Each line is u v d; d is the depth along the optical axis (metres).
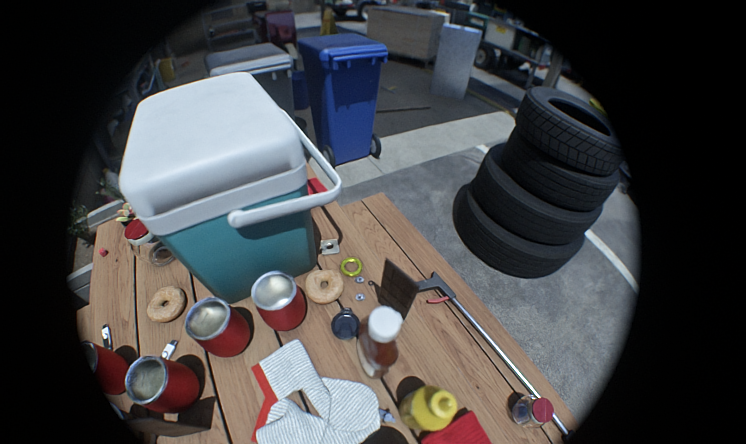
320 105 1.766
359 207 1.190
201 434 0.387
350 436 0.389
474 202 1.483
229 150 0.307
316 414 0.419
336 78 1.535
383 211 1.177
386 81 3.388
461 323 0.862
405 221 1.141
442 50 2.718
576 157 0.935
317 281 0.555
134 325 0.499
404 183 1.981
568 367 1.139
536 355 1.185
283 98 1.476
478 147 2.360
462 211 1.594
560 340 1.229
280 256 0.498
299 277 0.586
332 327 0.509
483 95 3.251
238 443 0.384
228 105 0.392
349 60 1.413
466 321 0.858
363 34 5.509
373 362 0.357
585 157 0.913
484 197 1.386
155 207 0.296
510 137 1.255
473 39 2.508
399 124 2.580
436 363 0.475
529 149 1.104
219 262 0.426
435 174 2.063
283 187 0.375
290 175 0.366
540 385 0.722
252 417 0.411
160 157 0.300
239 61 1.234
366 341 0.361
